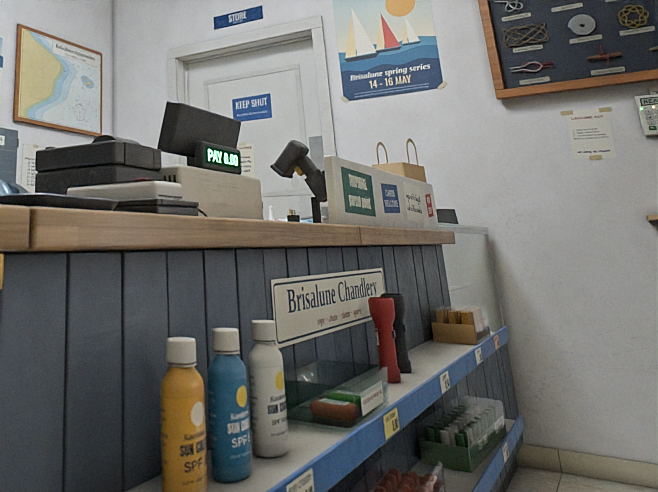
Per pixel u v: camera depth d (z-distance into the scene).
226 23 3.975
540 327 2.672
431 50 3.194
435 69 3.162
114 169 1.048
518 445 2.474
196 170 1.222
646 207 2.553
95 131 4.152
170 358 0.676
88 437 0.652
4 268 0.607
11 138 3.440
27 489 0.581
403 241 1.555
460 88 3.073
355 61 3.418
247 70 3.934
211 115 1.353
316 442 0.840
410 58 3.246
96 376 0.678
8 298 0.604
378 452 1.279
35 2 3.954
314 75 3.658
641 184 2.579
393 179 1.732
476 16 3.104
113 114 4.373
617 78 2.654
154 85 4.214
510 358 2.710
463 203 2.952
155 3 4.373
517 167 2.854
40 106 3.784
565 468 2.513
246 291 0.970
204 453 0.656
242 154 3.821
